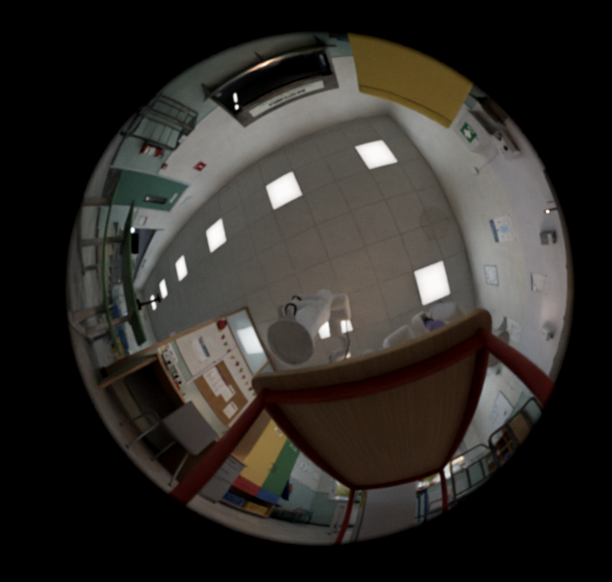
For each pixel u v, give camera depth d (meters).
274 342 0.386
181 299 3.574
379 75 0.311
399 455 0.340
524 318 0.735
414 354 0.289
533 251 0.475
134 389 0.513
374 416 0.331
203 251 3.098
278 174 2.471
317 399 0.308
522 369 0.071
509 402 0.638
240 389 1.967
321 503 1.181
